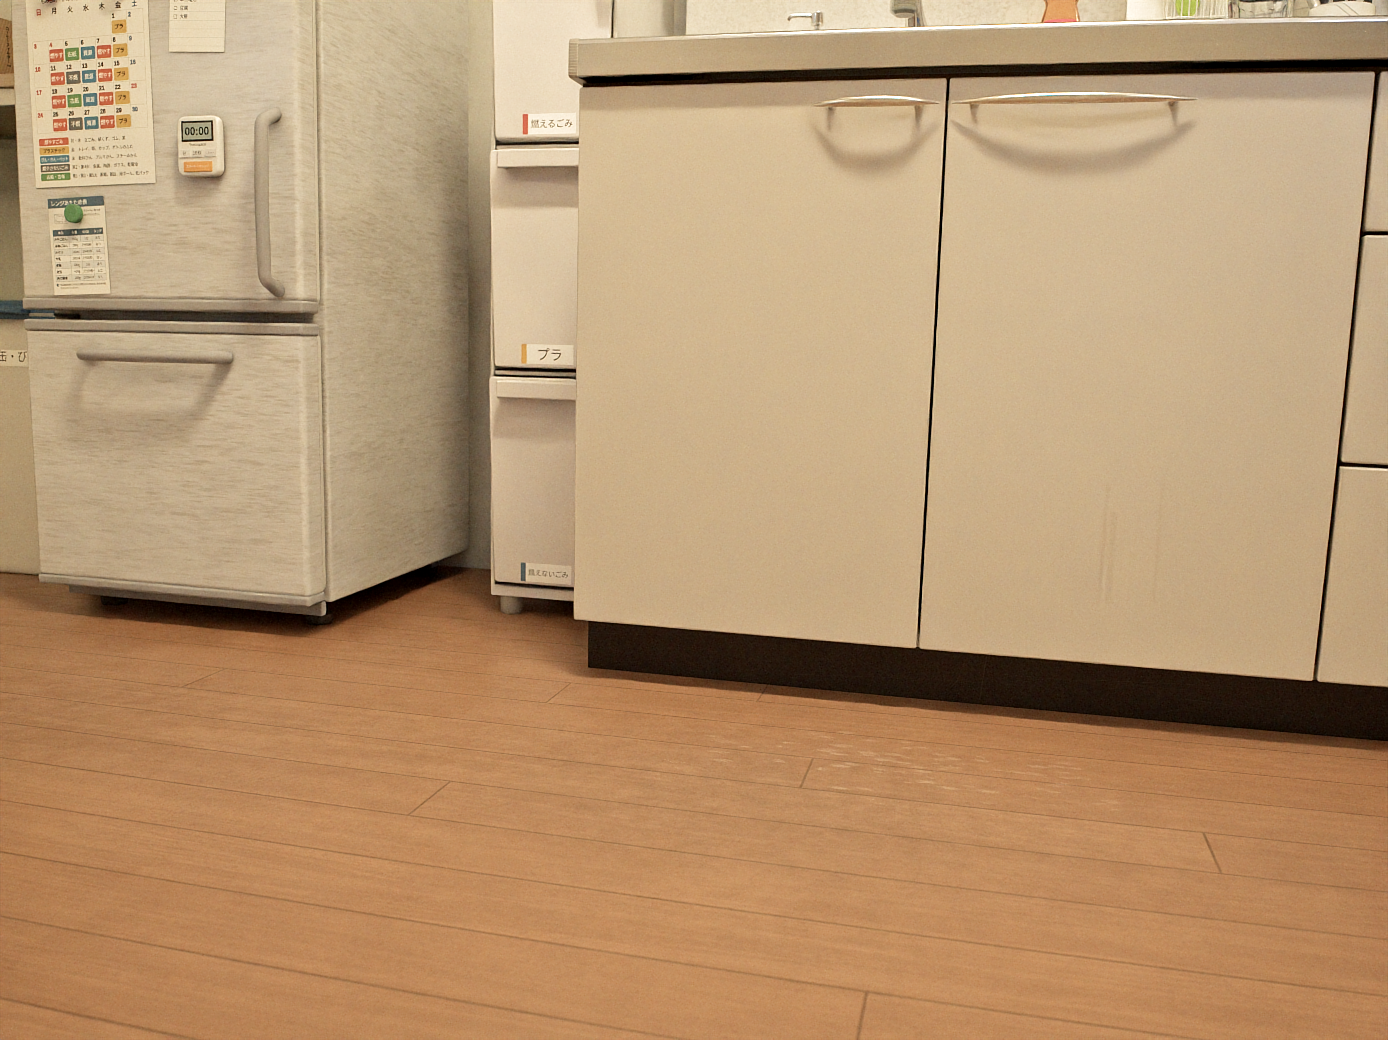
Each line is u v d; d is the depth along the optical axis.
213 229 1.638
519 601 1.900
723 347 1.425
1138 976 0.835
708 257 1.414
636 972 0.827
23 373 2.019
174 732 1.294
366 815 1.086
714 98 1.384
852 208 1.364
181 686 1.463
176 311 1.679
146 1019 0.750
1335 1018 0.783
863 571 1.423
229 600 1.777
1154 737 1.363
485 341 2.197
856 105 1.321
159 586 1.745
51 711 1.351
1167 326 1.299
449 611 1.905
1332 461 1.277
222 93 1.604
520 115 1.748
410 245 1.914
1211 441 1.305
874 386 1.388
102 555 1.763
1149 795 1.182
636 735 1.329
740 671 1.547
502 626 1.815
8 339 2.015
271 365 1.646
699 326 1.428
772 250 1.394
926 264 1.353
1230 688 1.399
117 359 1.657
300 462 1.657
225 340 1.658
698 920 0.905
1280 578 1.308
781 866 1.003
